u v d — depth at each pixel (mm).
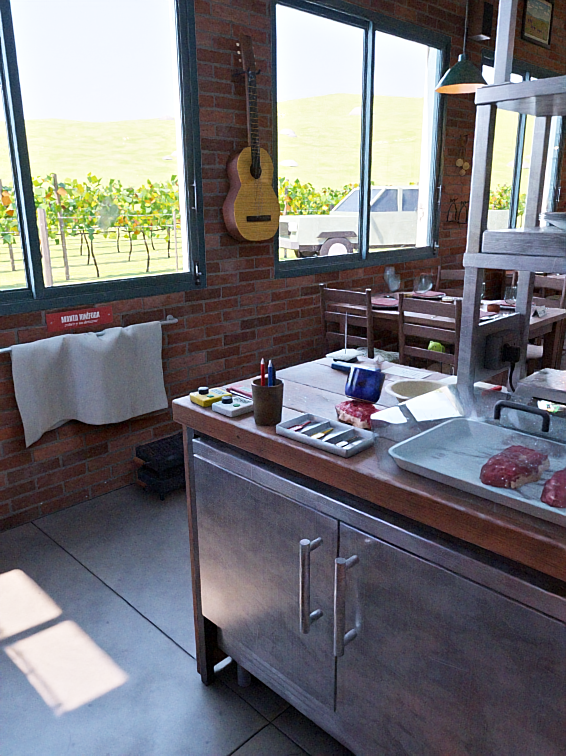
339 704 1366
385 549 1168
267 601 1482
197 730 1660
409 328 3194
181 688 1804
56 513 2832
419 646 1158
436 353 3110
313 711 1523
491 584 1014
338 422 1336
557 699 971
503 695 1043
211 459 1527
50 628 2066
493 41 4720
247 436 1370
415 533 1114
